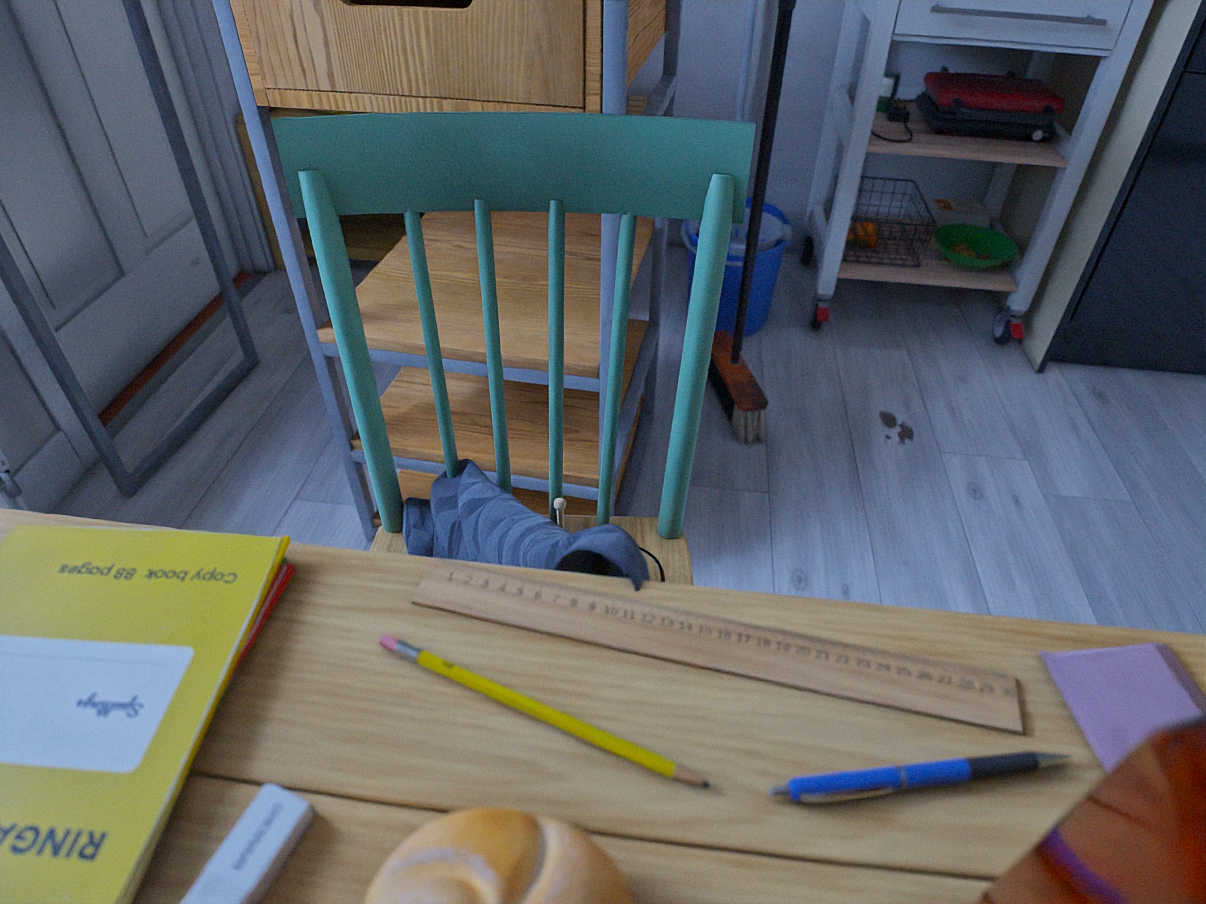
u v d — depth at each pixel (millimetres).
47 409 1452
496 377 751
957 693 358
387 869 263
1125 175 1523
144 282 1808
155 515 1474
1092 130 1561
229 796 320
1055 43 1462
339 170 641
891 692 358
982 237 1956
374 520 1388
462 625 390
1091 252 1641
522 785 327
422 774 330
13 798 302
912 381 1833
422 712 352
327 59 835
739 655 374
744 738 344
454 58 806
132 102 1707
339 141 625
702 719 351
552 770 332
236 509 1489
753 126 603
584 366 1048
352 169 642
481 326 1118
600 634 383
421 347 1087
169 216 1882
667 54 1194
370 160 638
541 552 549
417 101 848
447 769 332
